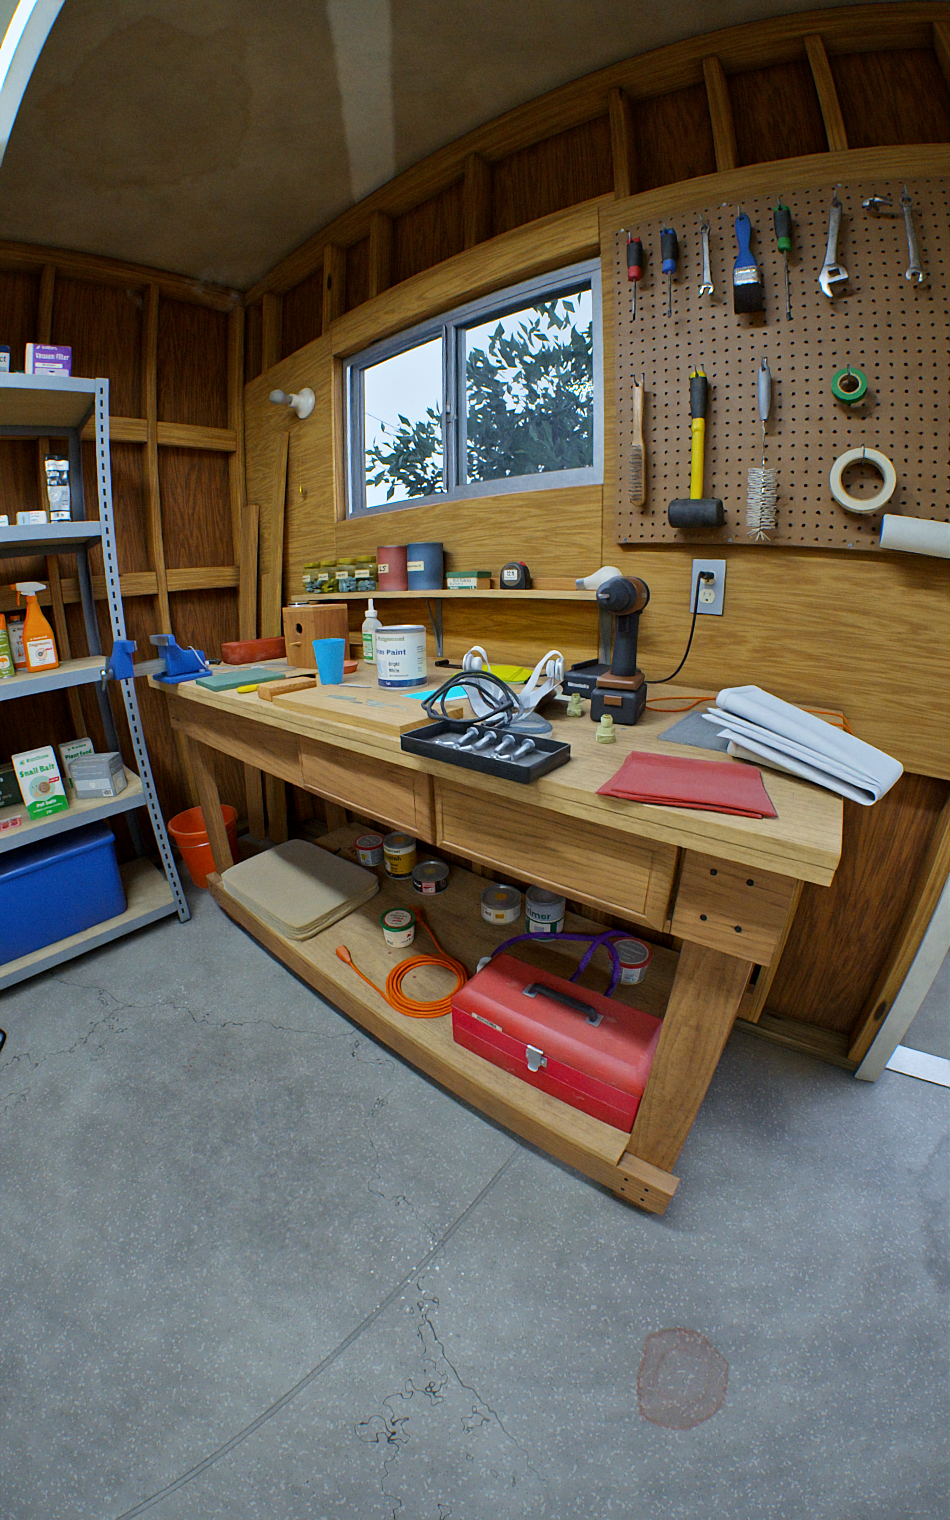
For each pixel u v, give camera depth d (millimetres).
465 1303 608
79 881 1333
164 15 371
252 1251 662
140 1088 966
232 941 1536
